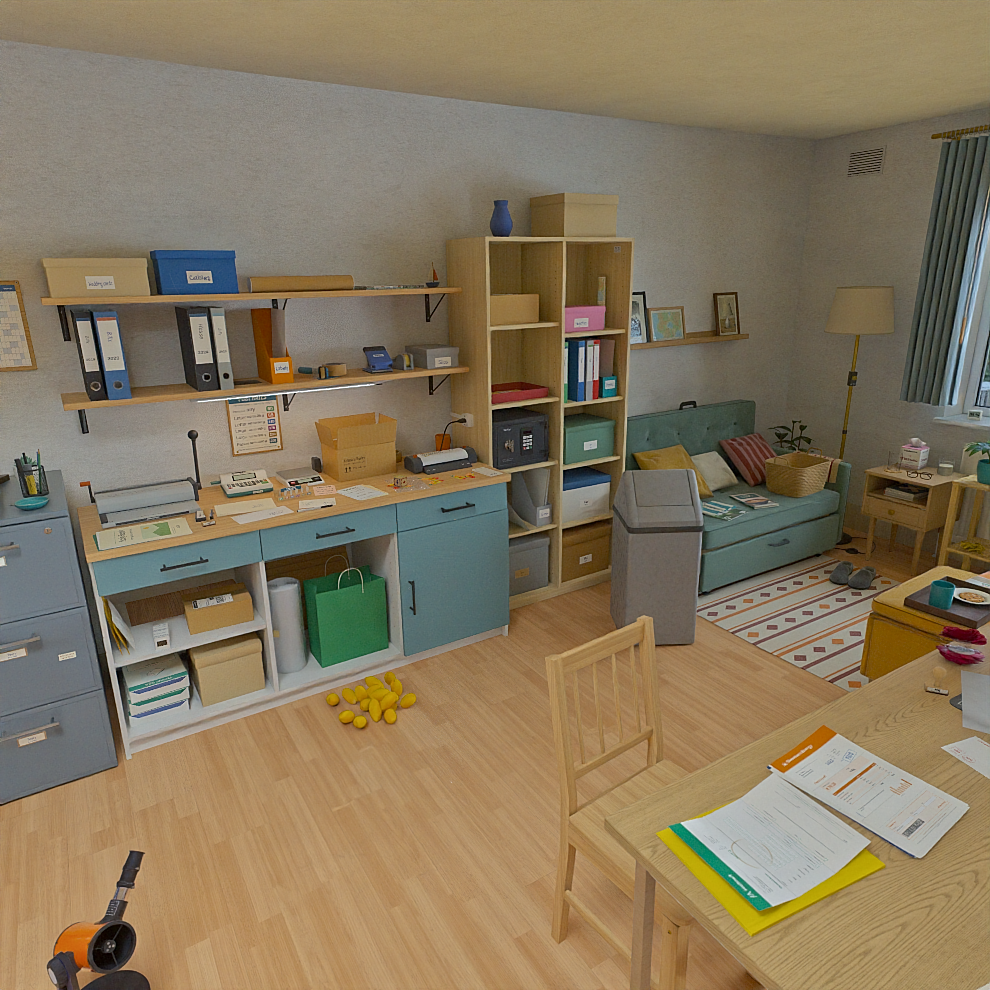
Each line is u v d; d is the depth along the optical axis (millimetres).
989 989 1064
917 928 1164
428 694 3110
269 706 3028
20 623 2400
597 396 3828
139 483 3071
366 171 3252
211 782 2604
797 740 1616
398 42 2551
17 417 2786
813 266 4901
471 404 3576
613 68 2932
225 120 2910
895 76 3197
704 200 4360
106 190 2758
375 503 2983
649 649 1929
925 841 1324
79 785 2609
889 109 3879
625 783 1907
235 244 3039
